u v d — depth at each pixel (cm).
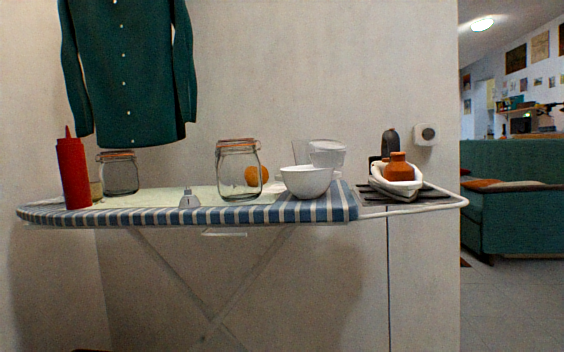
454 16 78.0
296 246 95.2
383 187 57.4
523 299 146.1
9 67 83.4
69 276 99.1
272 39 88.5
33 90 90.2
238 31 90.2
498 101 535.9
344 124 87.4
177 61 78.5
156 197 71.4
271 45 88.7
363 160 87.6
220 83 93.4
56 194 96.1
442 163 83.3
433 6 78.8
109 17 83.1
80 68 86.3
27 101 88.2
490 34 459.3
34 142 89.7
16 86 85.1
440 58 80.0
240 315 102.5
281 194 63.0
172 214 52.7
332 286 94.4
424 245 87.1
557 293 148.4
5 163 81.1
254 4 88.2
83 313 103.7
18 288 82.5
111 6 82.9
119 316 113.2
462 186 260.6
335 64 85.8
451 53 79.3
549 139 204.1
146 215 53.8
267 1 87.3
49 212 61.9
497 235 179.9
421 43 80.5
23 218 67.2
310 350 98.8
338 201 51.2
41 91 92.8
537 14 387.6
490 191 177.2
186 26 78.4
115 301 112.7
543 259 188.1
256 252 98.2
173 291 106.8
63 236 97.7
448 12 78.2
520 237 177.4
